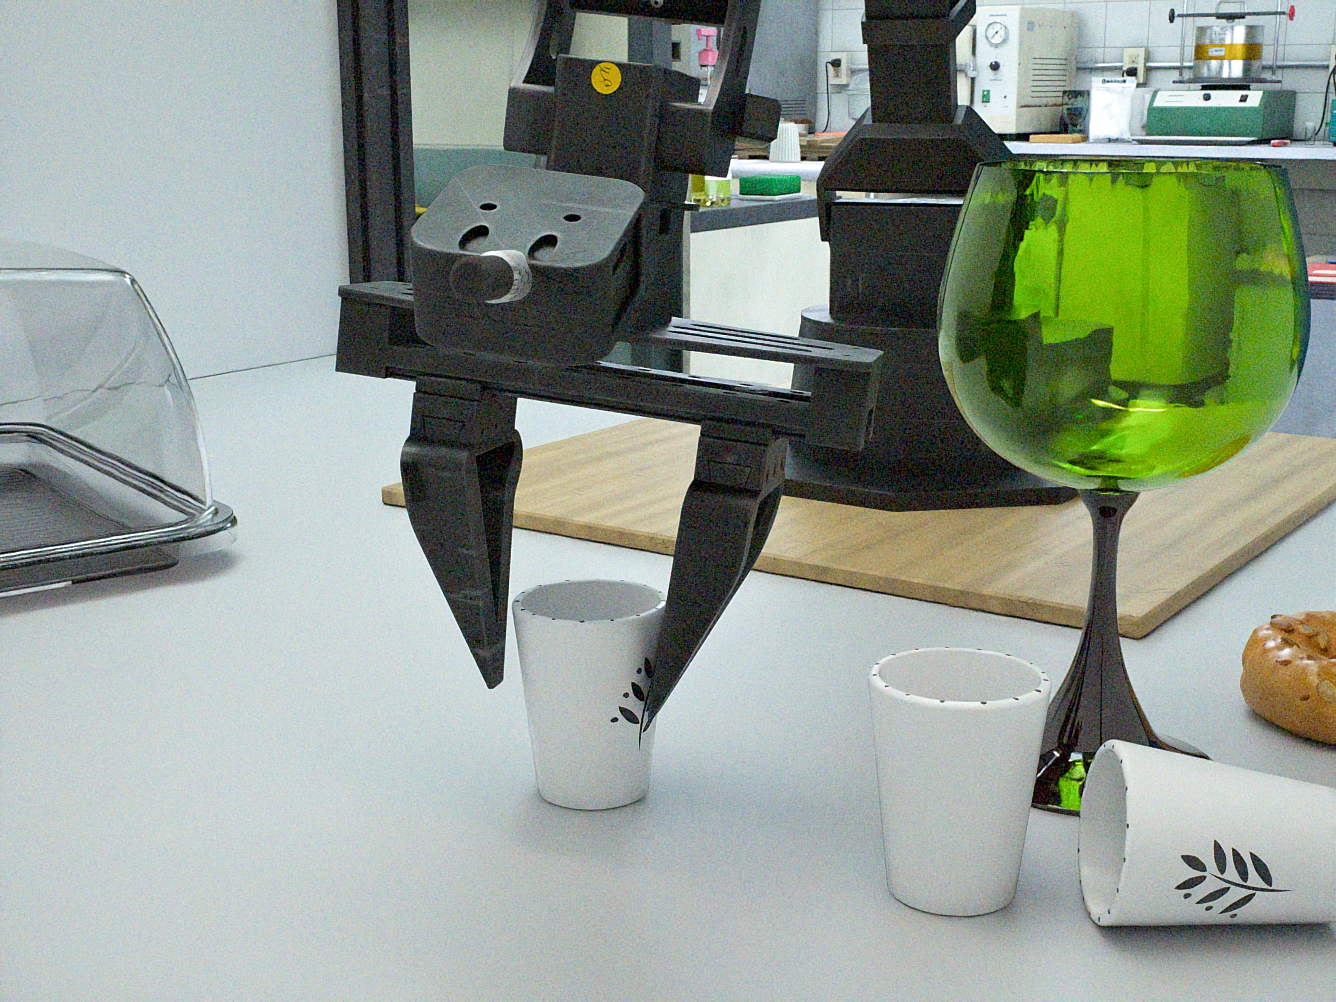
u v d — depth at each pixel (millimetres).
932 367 866
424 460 483
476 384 485
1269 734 576
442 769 548
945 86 849
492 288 355
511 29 2202
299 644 672
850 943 436
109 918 451
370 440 1058
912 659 470
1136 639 675
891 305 909
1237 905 429
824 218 909
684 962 427
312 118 1345
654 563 784
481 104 2252
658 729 582
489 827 505
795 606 719
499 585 517
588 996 411
